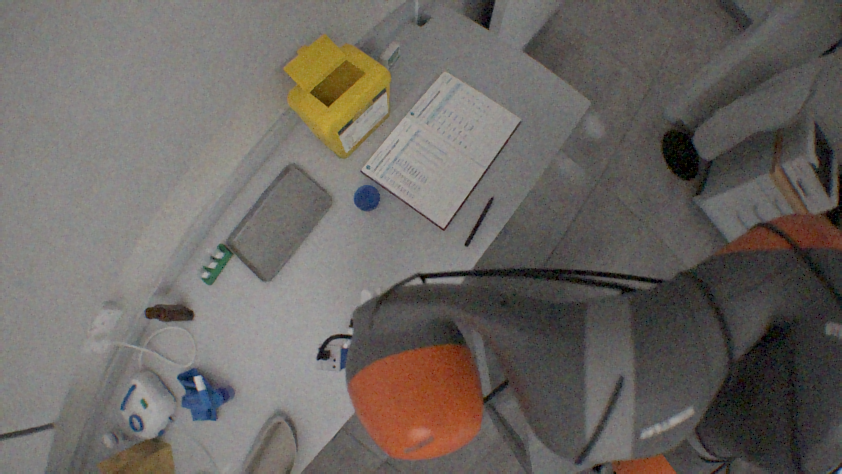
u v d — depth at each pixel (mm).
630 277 341
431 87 867
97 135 162
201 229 787
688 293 197
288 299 797
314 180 844
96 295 234
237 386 760
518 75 892
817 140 855
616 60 1923
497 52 905
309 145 860
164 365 766
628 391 184
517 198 833
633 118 1849
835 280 114
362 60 692
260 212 831
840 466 69
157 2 140
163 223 669
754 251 181
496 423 1236
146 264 684
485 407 1476
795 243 154
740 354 178
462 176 826
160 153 227
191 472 714
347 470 1539
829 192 812
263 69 269
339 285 802
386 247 815
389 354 293
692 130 1756
